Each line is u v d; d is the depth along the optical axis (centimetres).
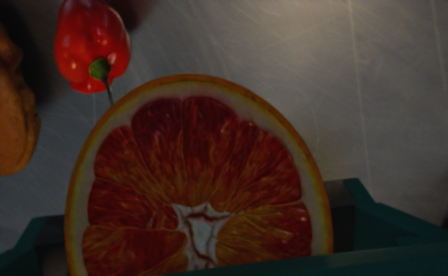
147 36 26.2
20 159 28.1
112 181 12.0
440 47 23.2
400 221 11.5
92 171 12.0
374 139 27.3
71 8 22.6
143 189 11.9
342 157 28.6
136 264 12.1
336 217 12.7
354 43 23.9
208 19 24.7
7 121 25.9
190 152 11.7
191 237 12.0
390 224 11.5
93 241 12.2
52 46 28.0
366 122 26.7
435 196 29.0
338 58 24.6
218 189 11.7
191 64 26.7
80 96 29.9
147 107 11.7
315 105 26.7
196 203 11.8
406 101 25.4
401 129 26.5
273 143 11.5
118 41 23.0
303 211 11.6
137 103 11.8
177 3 24.6
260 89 26.8
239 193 11.7
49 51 28.2
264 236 11.7
